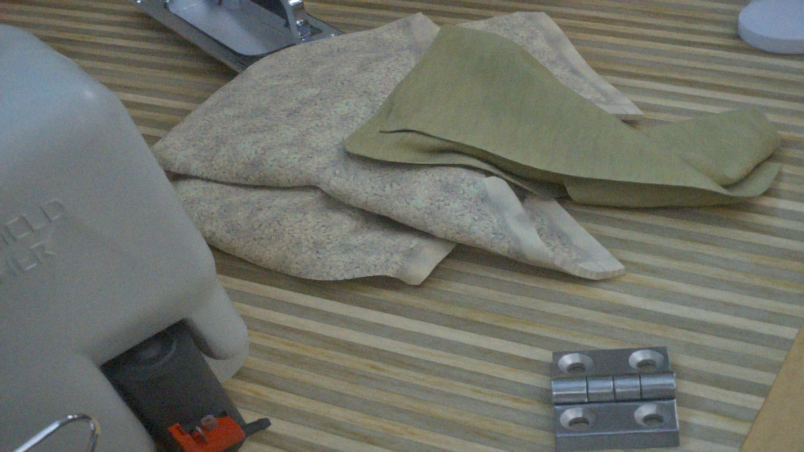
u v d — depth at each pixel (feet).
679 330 1.552
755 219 1.712
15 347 1.214
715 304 1.582
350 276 1.672
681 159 1.717
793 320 1.538
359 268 1.668
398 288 1.693
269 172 1.748
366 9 2.386
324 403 1.531
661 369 1.472
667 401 1.428
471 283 1.681
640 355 1.503
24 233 1.148
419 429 1.474
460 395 1.512
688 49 2.111
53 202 1.145
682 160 1.715
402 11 2.359
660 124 1.934
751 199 1.749
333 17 2.376
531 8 2.303
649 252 1.684
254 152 1.777
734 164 1.780
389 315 1.650
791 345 1.503
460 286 1.679
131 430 1.369
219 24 2.398
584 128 1.746
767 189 1.763
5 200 1.117
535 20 2.119
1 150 1.105
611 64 2.101
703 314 1.570
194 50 2.341
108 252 1.215
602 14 2.251
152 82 2.260
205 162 1.820
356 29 2.323
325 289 1.711
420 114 1.795
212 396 1.407
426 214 1.666
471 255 1.730
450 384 1.529
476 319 1.621
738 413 1.424
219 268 1.780
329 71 1.918
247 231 1.722
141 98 2.217
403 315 1.646
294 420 1.513
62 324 1.231
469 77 1.845
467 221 1.654
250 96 1.931
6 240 1.138
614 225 1.742
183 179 1.860
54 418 1.293
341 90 1.861
